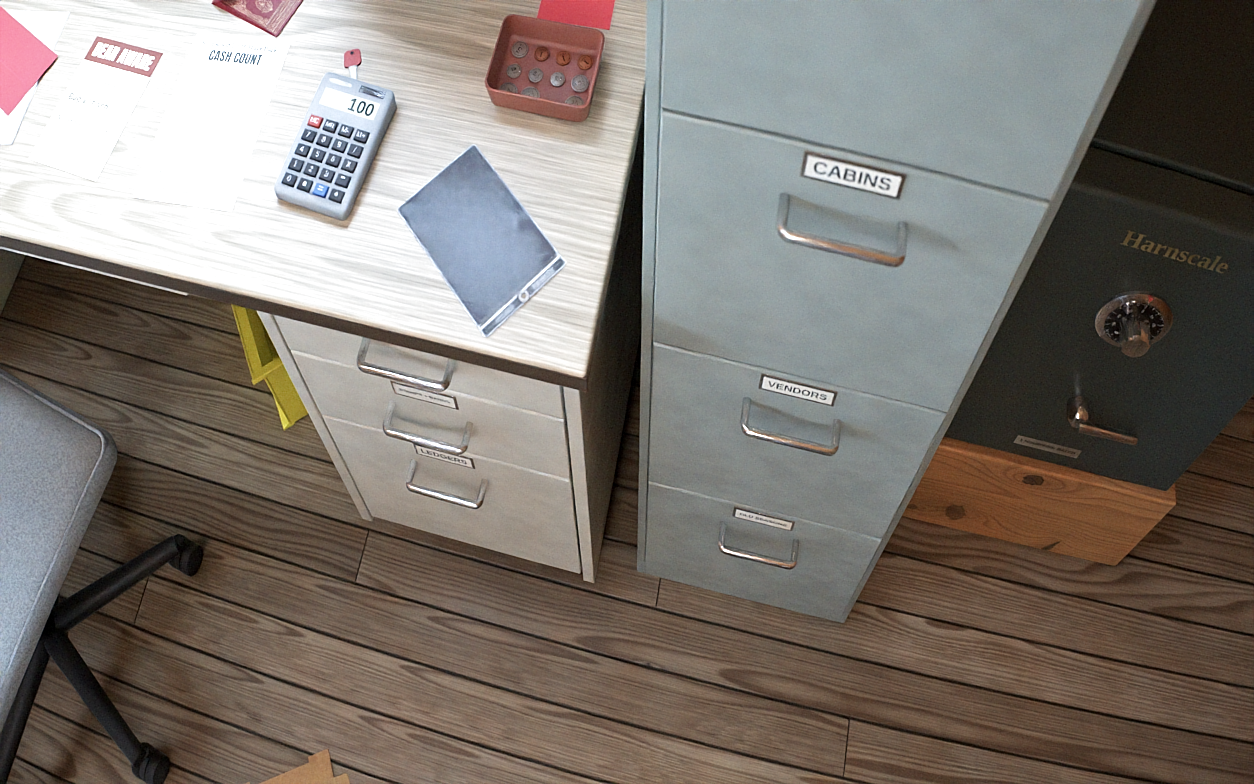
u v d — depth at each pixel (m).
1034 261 1.150
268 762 1.557
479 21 1.179
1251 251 1.030
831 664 1.621
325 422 1.344
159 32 1.186
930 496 1.639
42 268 1.937
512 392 1.138
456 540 1.709
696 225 0.907
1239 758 1.534
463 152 1.100
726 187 0.857
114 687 1.600
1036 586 1.667
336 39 1.171
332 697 1.601
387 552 1.700
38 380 1.833
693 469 1.292
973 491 1.591
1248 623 1.628
